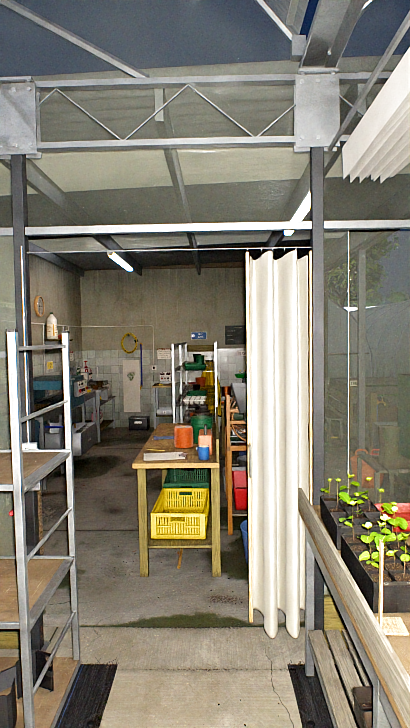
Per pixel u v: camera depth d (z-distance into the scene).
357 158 2.114
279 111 3.102
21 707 1.960
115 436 8.442
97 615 2.963
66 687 2.075
